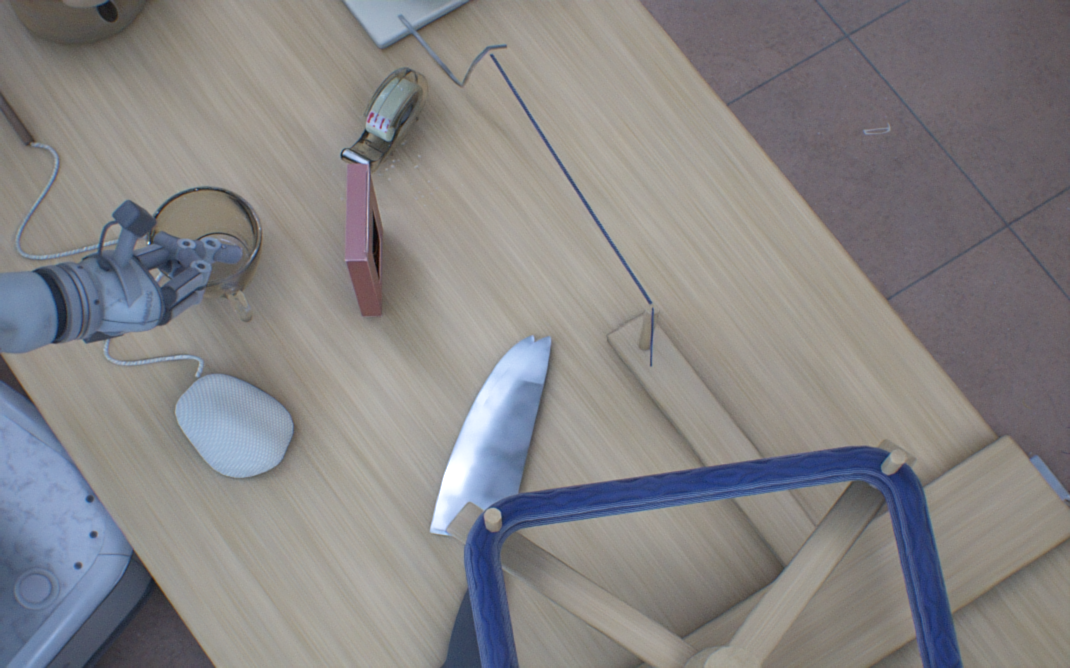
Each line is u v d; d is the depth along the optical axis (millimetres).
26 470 2184
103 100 1734
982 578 1600
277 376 1664
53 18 1691
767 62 2591
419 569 1620
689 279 1690
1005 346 2485
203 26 1754
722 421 1641
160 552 1622
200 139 1724
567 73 1742
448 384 1663
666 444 1650
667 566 1621
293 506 1634
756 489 1499
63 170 1715
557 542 1627
